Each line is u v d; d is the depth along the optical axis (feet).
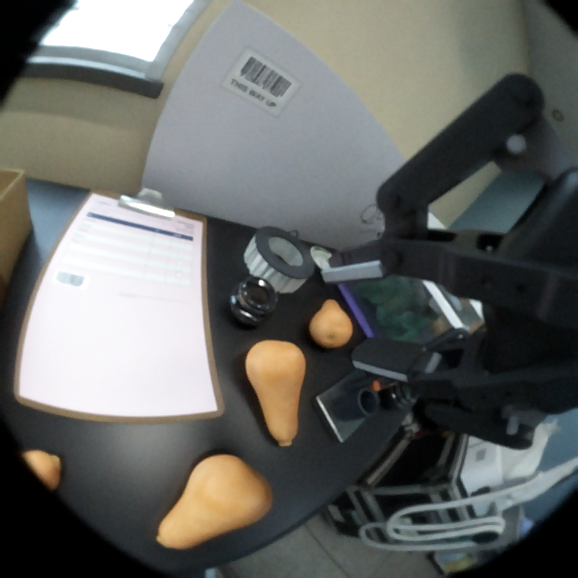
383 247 0.206
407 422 3.294
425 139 1.885
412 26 0.739
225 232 1.138
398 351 0.291
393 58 1.011
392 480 1.364
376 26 0.750
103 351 0.343
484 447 1.049
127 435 0.244
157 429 0.321
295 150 1.202
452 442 1.510
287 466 0.453
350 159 1.435
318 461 0.519
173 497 0.184
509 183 3.274
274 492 0.351
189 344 0.579
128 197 0.705
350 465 0.554
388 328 1.364
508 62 0.928
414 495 0.962
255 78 0.734
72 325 0.295
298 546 0.875
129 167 0.941
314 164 1.353
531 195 2.826
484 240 0.173
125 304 0.489
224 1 0.391
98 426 0.195
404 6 0.571
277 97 0.870
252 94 0.803
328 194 1.651
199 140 0.877
